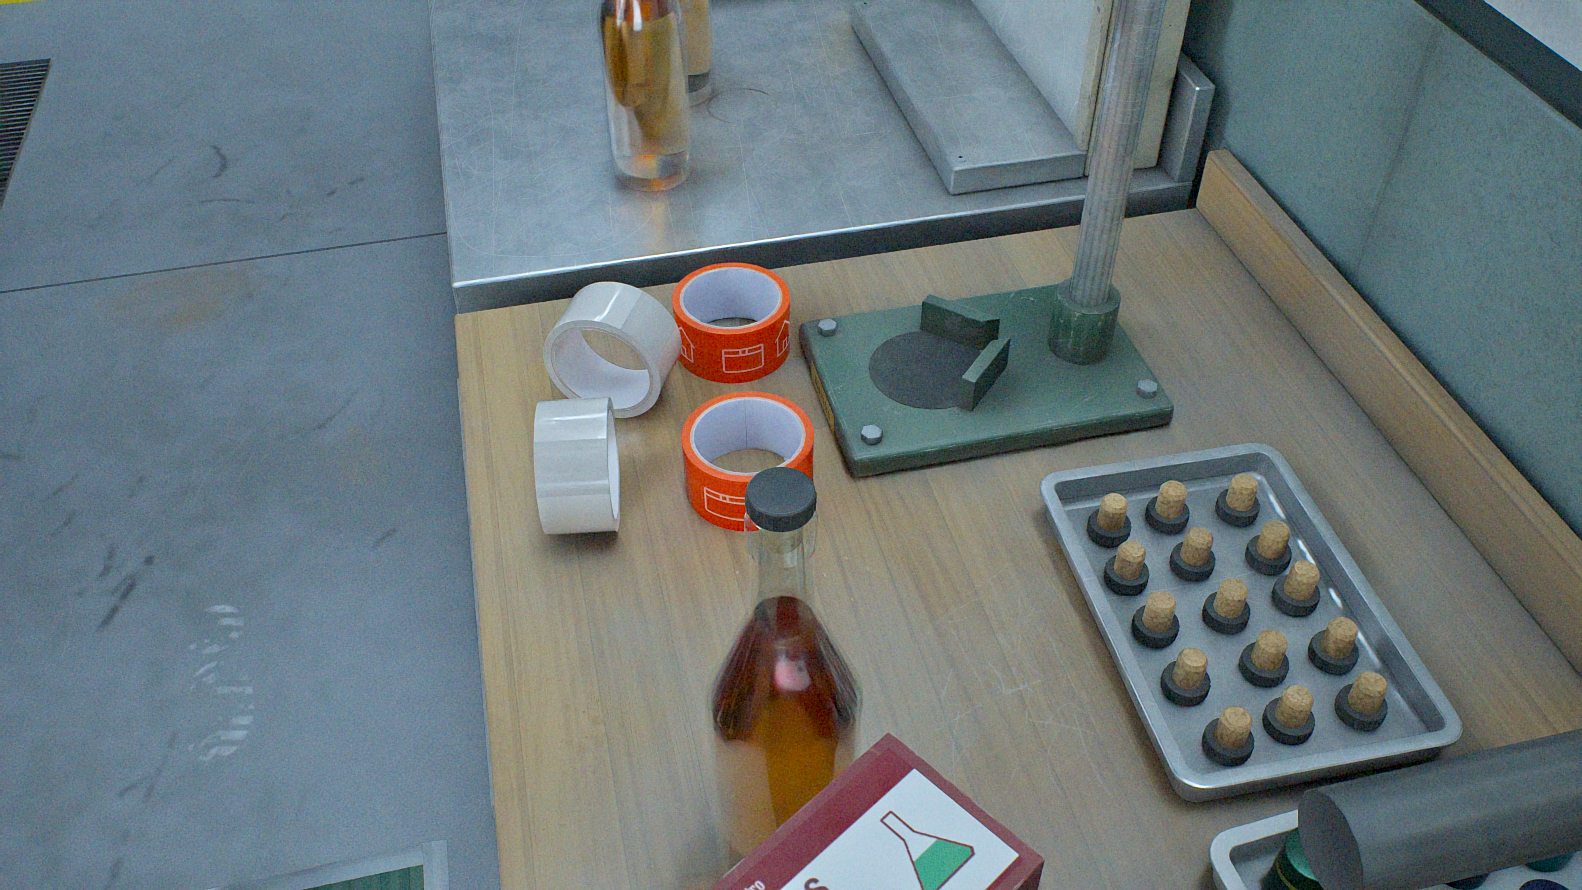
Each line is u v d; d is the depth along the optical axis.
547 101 1.384
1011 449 0.992
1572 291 0.851
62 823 1.737
